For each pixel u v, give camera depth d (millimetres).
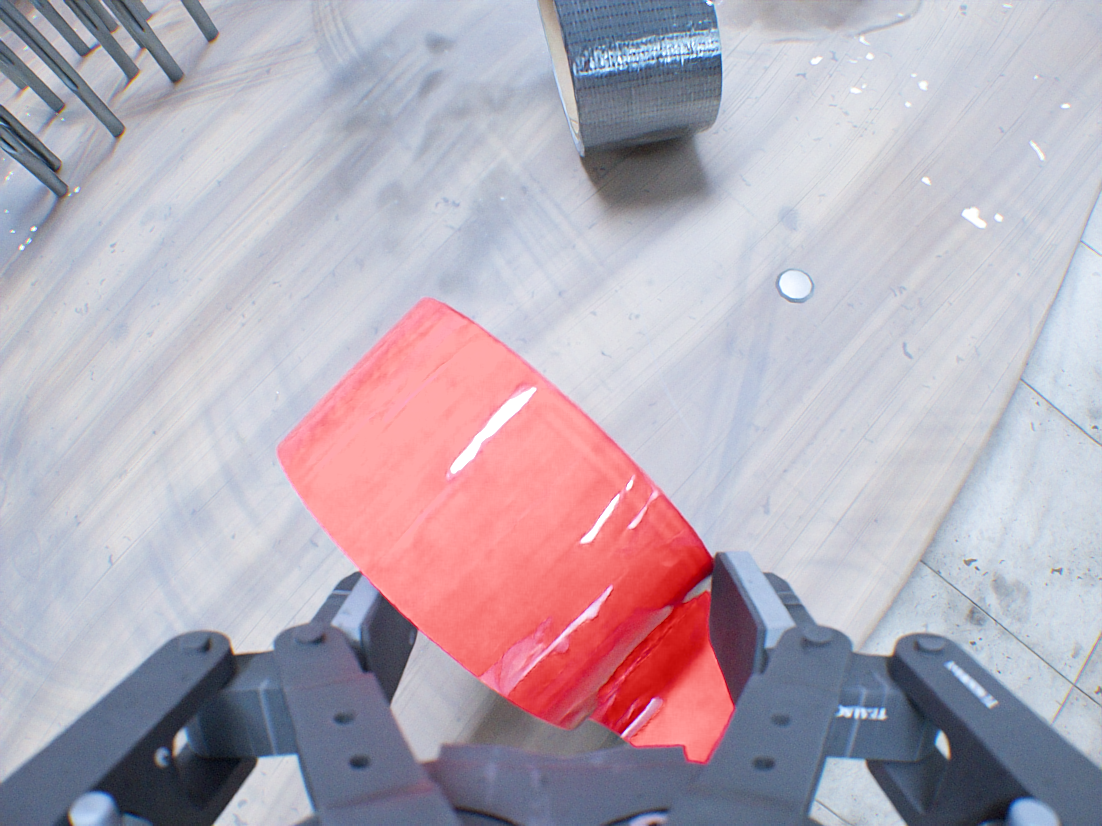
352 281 260
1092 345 1040
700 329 232
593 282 244
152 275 281
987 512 982
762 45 275
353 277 261
